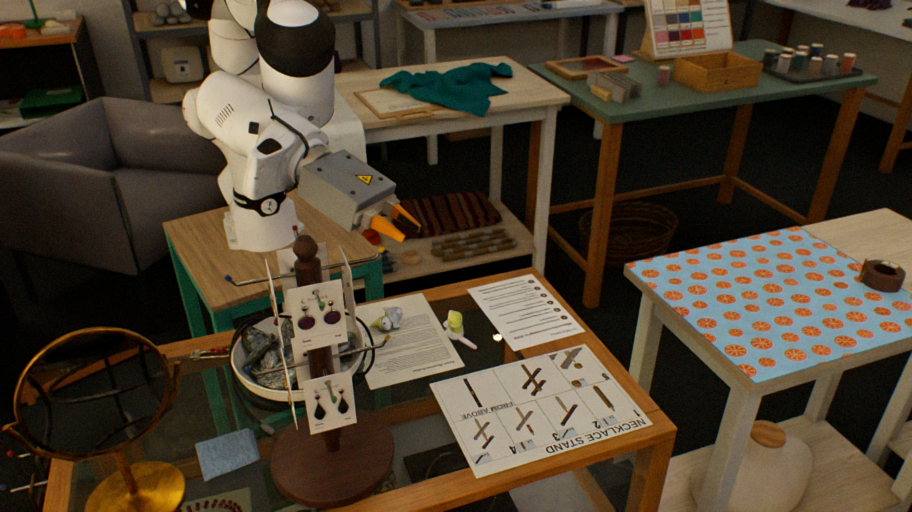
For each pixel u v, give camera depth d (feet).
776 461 5.611
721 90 8.735
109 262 8.536
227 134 2.810
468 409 3.538
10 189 8.464
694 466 6.254
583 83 9.029
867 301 4.639
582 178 13.258
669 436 3.434
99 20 12.458
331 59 2.863
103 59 12.795
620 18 14.278
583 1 13.426
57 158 9.094
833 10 14.080
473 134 15.018
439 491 3.095
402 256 9.298
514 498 4.365
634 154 14.266
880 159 14.021
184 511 4.238
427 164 13.844
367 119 7.691
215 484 4.464
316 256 2.854
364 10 12.626
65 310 9.558
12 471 7.118
